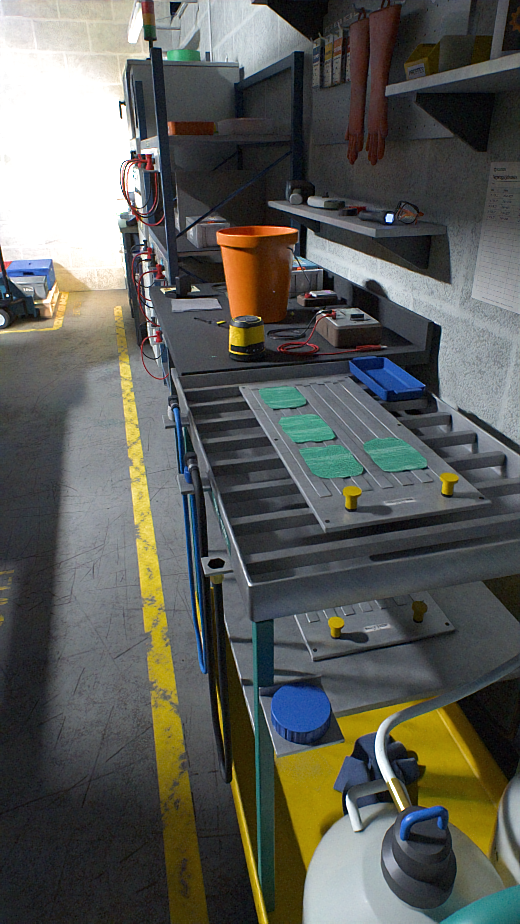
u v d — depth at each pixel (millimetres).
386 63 1581
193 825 1345
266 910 1060
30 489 2707
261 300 1854
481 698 1634
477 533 860
